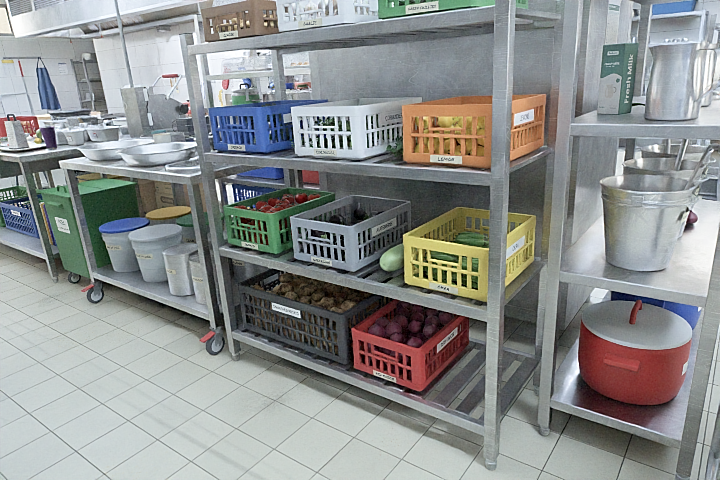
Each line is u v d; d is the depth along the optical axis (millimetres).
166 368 2319
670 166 1841
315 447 1770
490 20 1214
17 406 2104
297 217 1924
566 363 1889
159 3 5292
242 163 1902
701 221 1924
